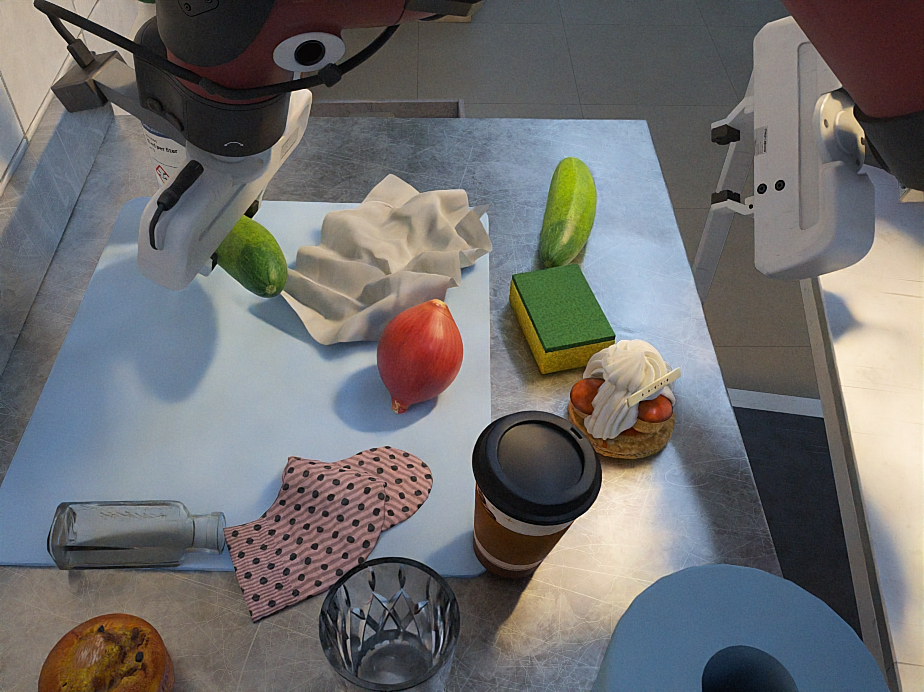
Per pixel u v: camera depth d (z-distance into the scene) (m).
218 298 0.799
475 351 0.764
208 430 0.699
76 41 0.643
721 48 2.922
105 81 0.637
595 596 0.616
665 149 2.523
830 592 1.251
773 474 1.385
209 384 0.731
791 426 1.451
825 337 0.765
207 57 0.527
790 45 0.658
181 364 0.745
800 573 1.270
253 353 0.755
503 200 0.913
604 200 0.918
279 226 0.870
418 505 0.653
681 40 2.951
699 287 1.443
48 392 0.721
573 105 2.666
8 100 0.792
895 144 0.192
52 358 0.751
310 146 0.969
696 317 0.805
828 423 0.736
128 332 0.768
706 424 0.721
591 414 0.679
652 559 0.636
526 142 0.985
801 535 1.312
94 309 0.786
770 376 1.947
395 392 0.698
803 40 0.649
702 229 2.285
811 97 0.641
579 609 0.609
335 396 0.726
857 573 0.639
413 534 0.640
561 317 0.753
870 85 0.188
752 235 2.274
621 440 0.690
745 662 0.398
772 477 1.382
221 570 0.621
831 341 0.751
